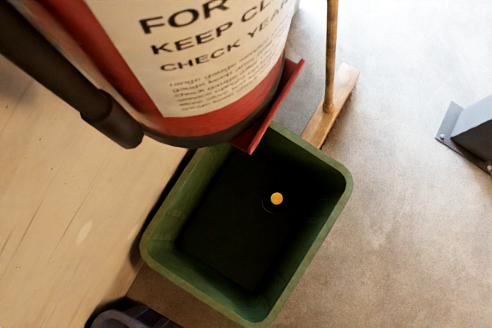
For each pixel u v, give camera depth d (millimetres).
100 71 197
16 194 386
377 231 1294
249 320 954
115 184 658
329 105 1184
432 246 1289
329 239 1290
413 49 1381
